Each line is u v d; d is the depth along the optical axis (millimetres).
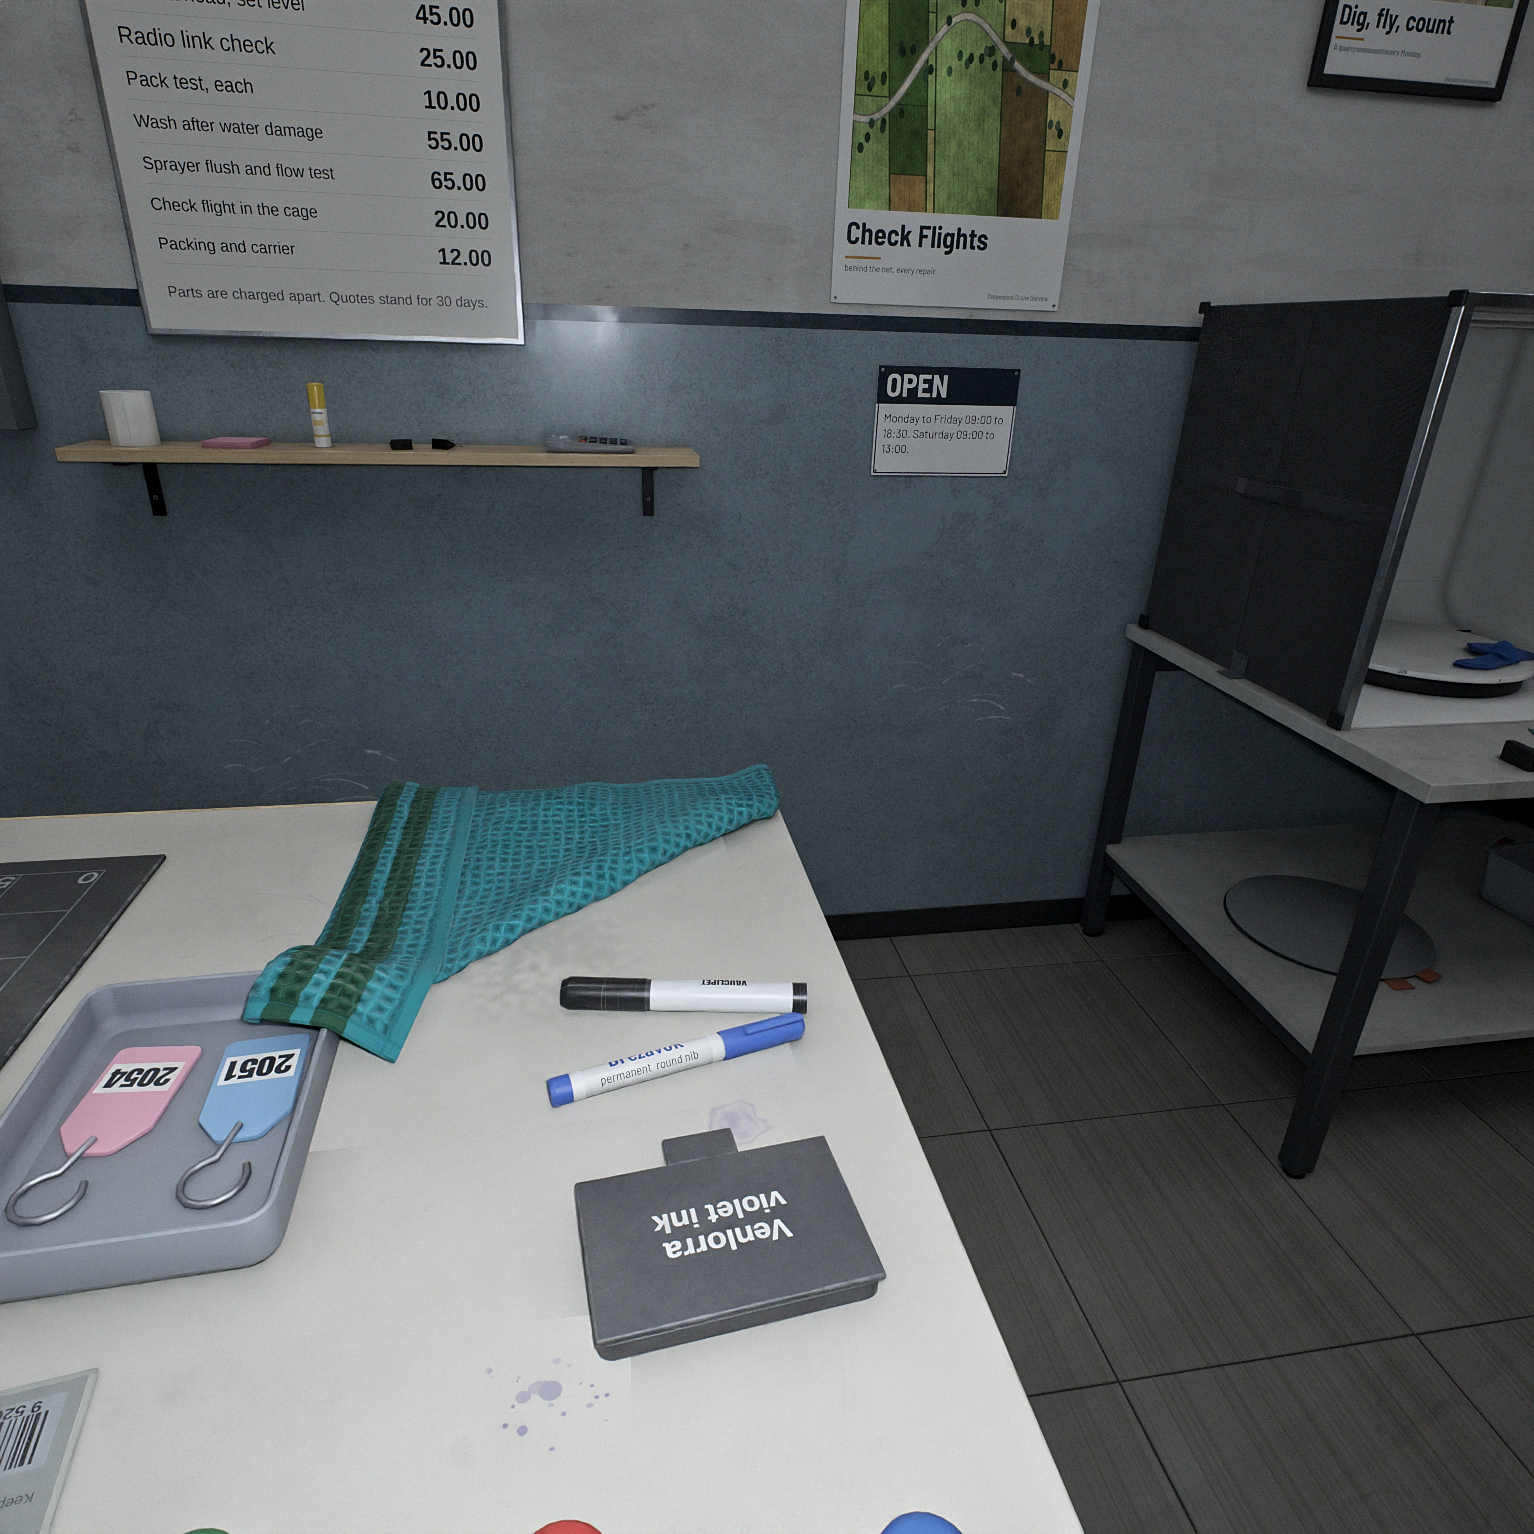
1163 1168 1633
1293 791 2274
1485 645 1707
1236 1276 1446
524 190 1535
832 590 1886
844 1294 372
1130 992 2077
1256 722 2178
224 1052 487
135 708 1755
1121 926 2314
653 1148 446
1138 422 1854
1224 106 1657
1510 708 1581
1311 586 1532
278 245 1499
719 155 1561
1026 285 1717
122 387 1551
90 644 1698
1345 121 1699
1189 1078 1837
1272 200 1732
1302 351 1528
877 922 2219
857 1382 349
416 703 1838
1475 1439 1238
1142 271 1744
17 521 1602
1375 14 1629
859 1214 398
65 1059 466
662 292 1627
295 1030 508
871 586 1896
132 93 1396
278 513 1664
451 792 768
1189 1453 1212
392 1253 392
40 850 678
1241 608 1697
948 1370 354
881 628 1935
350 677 1797
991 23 1548
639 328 1643
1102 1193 1581
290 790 1865
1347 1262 1474
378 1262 388
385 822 702
